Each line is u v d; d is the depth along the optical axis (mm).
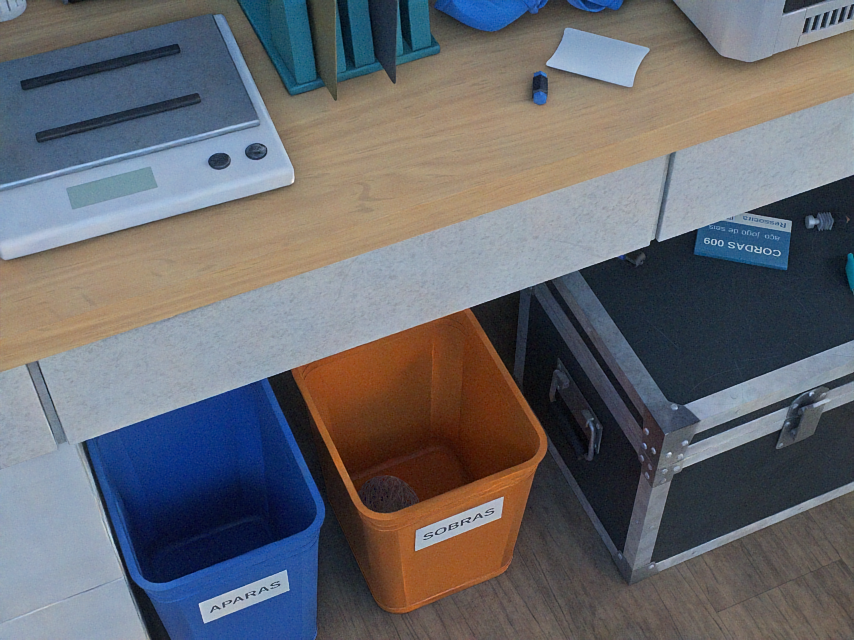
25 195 926
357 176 967
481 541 1526
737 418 1414
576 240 1071
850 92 1067
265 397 1447
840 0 1017
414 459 1736
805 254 1524
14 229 905
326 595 1618
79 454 1150
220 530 1670
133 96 981
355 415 1635
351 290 998
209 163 942
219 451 1571
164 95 982
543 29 1072
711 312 1470
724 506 1569
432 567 1525
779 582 1627
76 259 918
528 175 975
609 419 1505
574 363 1551
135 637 1373
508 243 1036
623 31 1070
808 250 1528
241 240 928
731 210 1132
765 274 1505
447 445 1742
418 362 1614
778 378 1411
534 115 1008
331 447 1430
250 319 974
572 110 1011
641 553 1564
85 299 895
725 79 1033
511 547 1583
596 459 1587
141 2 1095
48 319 884
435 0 1096
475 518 1470
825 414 1499
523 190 985
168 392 996
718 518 1588
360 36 1015
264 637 1485
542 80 1014
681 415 1380
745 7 990
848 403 1503
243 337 986
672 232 1119
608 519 1616
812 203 1575
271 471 1548
